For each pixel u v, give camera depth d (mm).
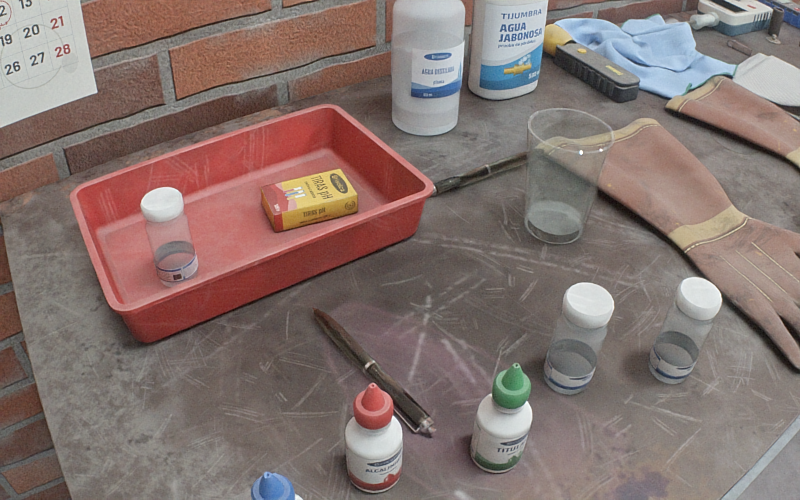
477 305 502
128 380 438
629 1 975
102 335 469
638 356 462
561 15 910
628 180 600
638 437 407
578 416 422
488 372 452
